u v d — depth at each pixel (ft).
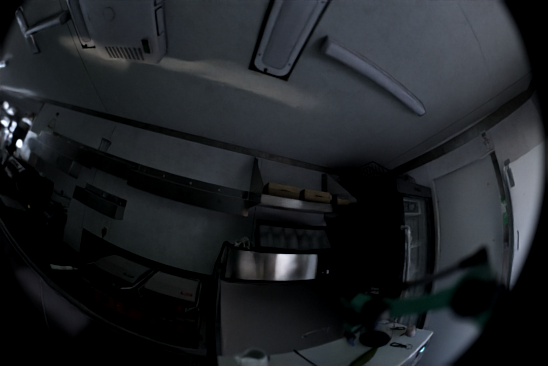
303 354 0.886
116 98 2.805
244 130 3.508
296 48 1.766
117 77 2.302
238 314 1.439
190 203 2.880
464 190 1.928
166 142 3.525
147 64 2.125
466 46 0.803
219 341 1.068
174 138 3.622
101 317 0.723
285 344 1.061
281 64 2.008
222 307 1.493
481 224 1.227
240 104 2.869
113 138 3.108
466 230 1.574
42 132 1.946
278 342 1.086
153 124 3.566
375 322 0.491
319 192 2.935
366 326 0.640
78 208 2.180
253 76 2.320
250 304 1.651
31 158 1.619
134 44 1.467
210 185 3.458
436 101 1.852
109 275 1.237
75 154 2.310
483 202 1.332
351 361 0.621
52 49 1.214
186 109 3.079
